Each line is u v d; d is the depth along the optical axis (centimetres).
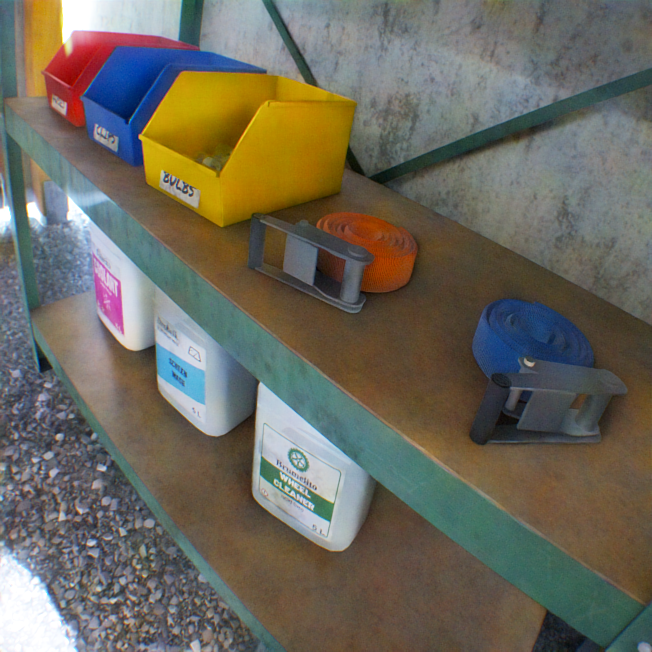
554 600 26.2
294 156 53.7
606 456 33.1
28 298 85.6
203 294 39.3
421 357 37.8
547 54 59.4
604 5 53.6
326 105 54.9
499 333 37.3
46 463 74.8
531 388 29.5
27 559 60.3
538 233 66.9
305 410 35.0
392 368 35.6
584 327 51.0
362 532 69.3
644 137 55.4
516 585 27.6
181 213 47.8
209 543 60.3
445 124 70.7
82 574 62.1
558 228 65.0
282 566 60.9
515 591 66.6
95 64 61.3
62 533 65.5
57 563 61.8
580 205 62.4
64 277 121.2
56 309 89.3
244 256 43.8
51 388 88.8
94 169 51.6
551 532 26.0
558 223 64.9
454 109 69.2
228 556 59.6
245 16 88.7
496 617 62.3
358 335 38.0
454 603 62.8
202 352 68.3
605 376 32.8
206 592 66.5
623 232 60.0
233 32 91.8
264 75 62.5
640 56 53.0
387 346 37.8
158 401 78.7
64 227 143.5
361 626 56.7
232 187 46.4
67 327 86.1
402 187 78.1
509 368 35.8
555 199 64.2
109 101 61.0
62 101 63.8
